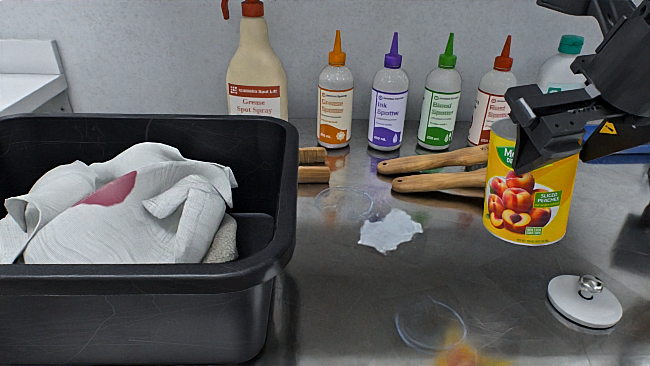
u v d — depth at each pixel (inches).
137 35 30.26
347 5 29.56
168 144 20.46
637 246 21.02
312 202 23.47
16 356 13.93
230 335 13.62
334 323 16.43
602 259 20.10
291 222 13.30
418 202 23.78
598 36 30.98
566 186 14.92
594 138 14.79
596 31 30.80
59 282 11.05
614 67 10.93
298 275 18.60
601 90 11.40
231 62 26.88
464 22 30.29
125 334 13.39
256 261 11.73
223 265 11.56
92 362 14.30
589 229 22.10
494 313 17.09
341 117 27.81
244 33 25.84
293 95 32.73
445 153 26.52
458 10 29.88
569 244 20.99
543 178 14.60
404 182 24.47
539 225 15.37
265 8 29.54
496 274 19.02
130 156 18.46
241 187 21.49
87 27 29.92
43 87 29.00
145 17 29.67
